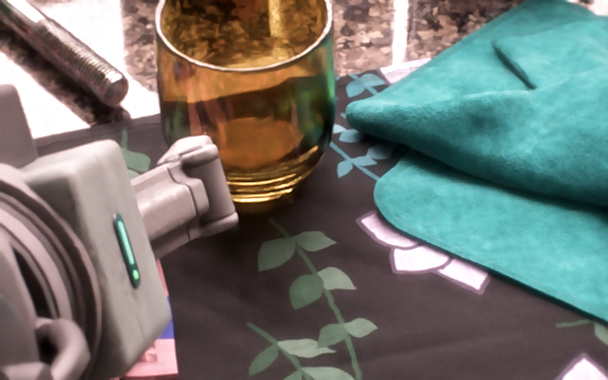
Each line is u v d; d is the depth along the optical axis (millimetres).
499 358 718
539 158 776
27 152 441
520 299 742
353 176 799
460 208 776
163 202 476
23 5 867
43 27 853
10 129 433
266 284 750
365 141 817
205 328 732
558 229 766
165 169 488
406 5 895
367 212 782
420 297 743
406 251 763
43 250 393
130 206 445
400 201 778
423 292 745
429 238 765
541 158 776
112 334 411
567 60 833
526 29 873
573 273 749
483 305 739
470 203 778
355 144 815
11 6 868
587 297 738
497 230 768
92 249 409
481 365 715
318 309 739
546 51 843
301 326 732
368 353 720
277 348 723
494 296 743
